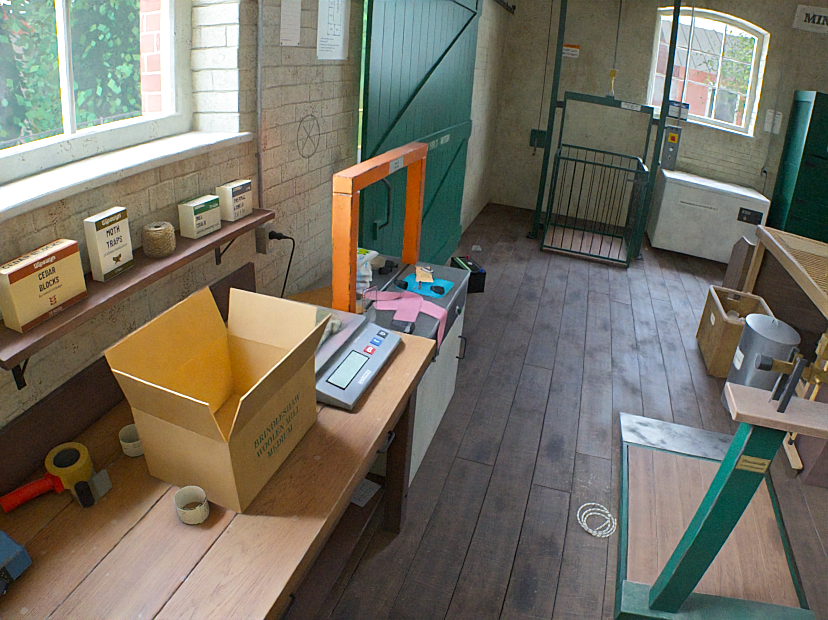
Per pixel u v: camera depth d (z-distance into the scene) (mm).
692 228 5385
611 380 3199
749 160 5444
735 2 4708
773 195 5394
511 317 3888
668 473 2366
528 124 6219
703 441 2632
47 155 1140
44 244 1012
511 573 1923
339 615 1713
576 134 6077
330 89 2147
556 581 1883
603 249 5350
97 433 1206
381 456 2097
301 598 1521
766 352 2637
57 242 980
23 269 864
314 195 2241
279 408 1131
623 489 2280
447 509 2215
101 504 1006
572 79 5803
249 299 1281
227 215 1532
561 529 2127
